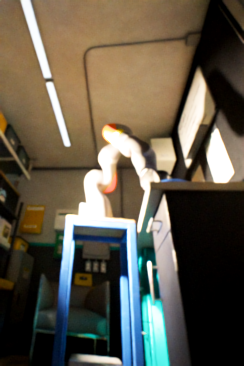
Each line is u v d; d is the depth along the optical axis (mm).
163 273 958
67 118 3028
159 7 1868
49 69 2414
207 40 1864
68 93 2683
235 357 610
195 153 2165
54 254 3140
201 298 696
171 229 832
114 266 3024
